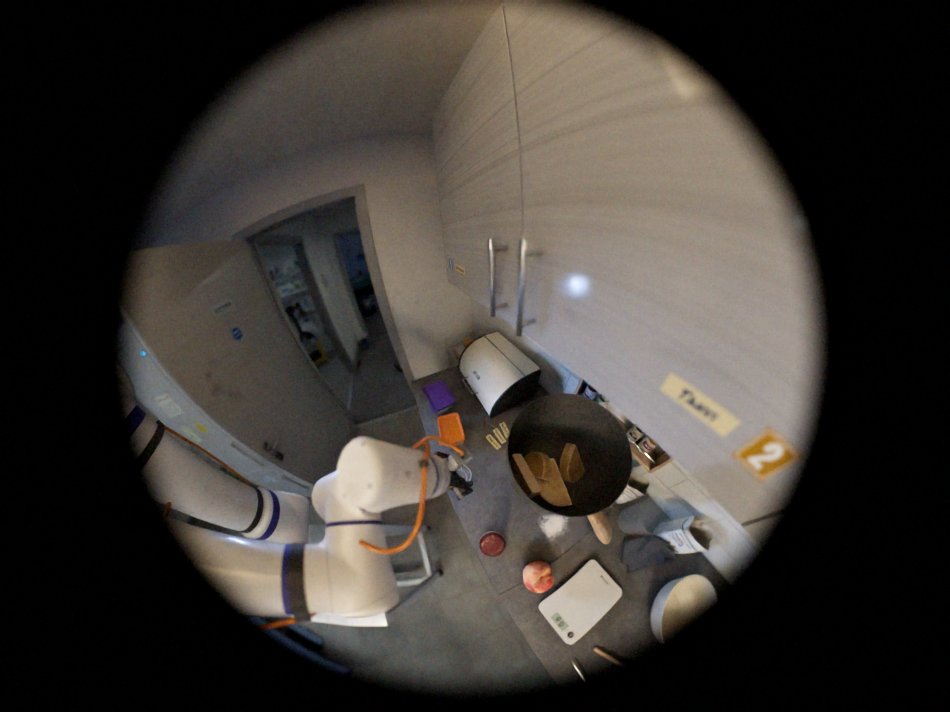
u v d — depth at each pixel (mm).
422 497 188
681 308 97
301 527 220
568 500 288
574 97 73
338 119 320
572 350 256
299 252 1307
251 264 531
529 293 313
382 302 1132
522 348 954
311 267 1508
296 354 944
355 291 5588
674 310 104
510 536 347
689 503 175
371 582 83
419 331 1392
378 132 530
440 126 333
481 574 572
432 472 241
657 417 134
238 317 442
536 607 146
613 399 197
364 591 68
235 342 410
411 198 877
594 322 204
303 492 804
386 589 84
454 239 550
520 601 169
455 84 182
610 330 184
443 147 376
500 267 370
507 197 263
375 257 965
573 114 90
